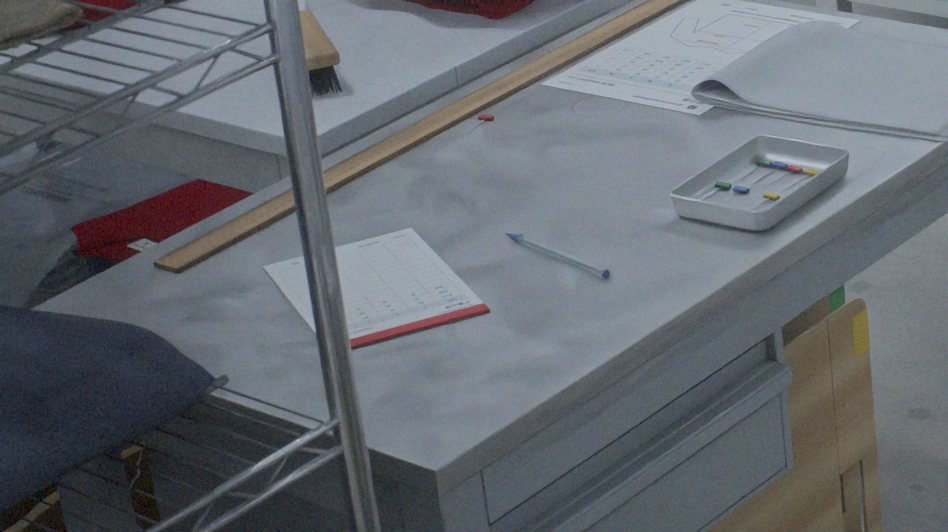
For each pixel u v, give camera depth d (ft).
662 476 7.871
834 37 9.572
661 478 7.869
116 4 10.562
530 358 7.565
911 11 16.733
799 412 9.808
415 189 8.753
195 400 6.730
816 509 10.005
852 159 8.685
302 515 7.733
